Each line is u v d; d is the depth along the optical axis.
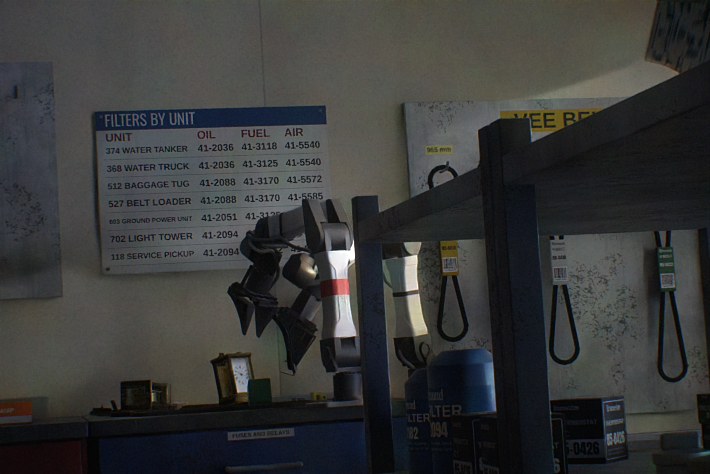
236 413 3.607
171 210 4.144
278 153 4.215
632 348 4.344
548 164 1.561
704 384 4.376
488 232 1.767
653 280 4.375
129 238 4.116
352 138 4.266
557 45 4.406
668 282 4.343
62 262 4.083
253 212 4.187
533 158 1.606
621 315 4.347
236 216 4.177
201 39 4.208
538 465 1.687
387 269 4.252
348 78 4.279
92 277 4.094
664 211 2.190
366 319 2.440
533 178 1.656
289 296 4.192
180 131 4.168
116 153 4.129
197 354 4.130
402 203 2.161
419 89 4.315
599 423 2.352
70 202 4.101
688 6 1.494
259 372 4.158
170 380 4.110
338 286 3.592
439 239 2.477
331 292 3.587
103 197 4.112
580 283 4.332
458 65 4.344
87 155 4.121
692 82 1.223
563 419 1.923
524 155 1.634
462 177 1.865
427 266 4.251
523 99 4.348
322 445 3.649
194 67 4.198
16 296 4.038
